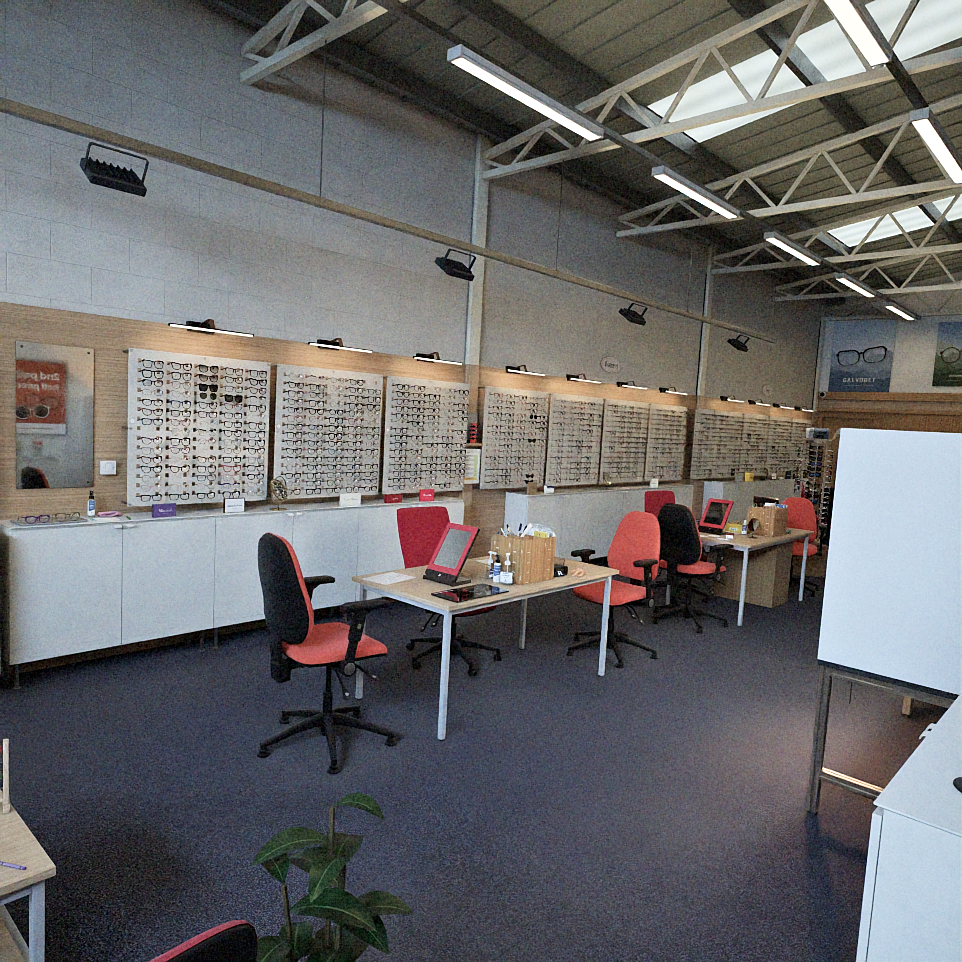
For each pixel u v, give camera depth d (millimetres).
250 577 5066
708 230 9375
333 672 4642
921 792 1531
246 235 5118
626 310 7078
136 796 3062
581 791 3311
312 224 5497
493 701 4311
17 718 3735
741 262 9883
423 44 5294
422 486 6425
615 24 5194
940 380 12506
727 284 10696
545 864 2748
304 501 5680
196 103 4768
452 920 2414
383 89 5842
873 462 2975
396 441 6150
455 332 6717
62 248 4284
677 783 3435
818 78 5893
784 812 3225
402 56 5422
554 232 7624
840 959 2333
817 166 7776
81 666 4504
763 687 4806
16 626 4030
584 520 8026
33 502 4295
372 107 5785
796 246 8165
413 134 6116
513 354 7347
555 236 7643
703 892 2634
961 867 1378
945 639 2818
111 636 4413
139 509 4753
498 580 4224
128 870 2578
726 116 5081
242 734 3695
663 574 8363
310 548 5409
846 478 3048
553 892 2587
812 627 6394
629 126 6676
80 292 4379
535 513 7365
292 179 5335
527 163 6309
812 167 7794
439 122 6312
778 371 12458
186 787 3156
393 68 5475
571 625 6032
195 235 4854
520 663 5014
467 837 2897
